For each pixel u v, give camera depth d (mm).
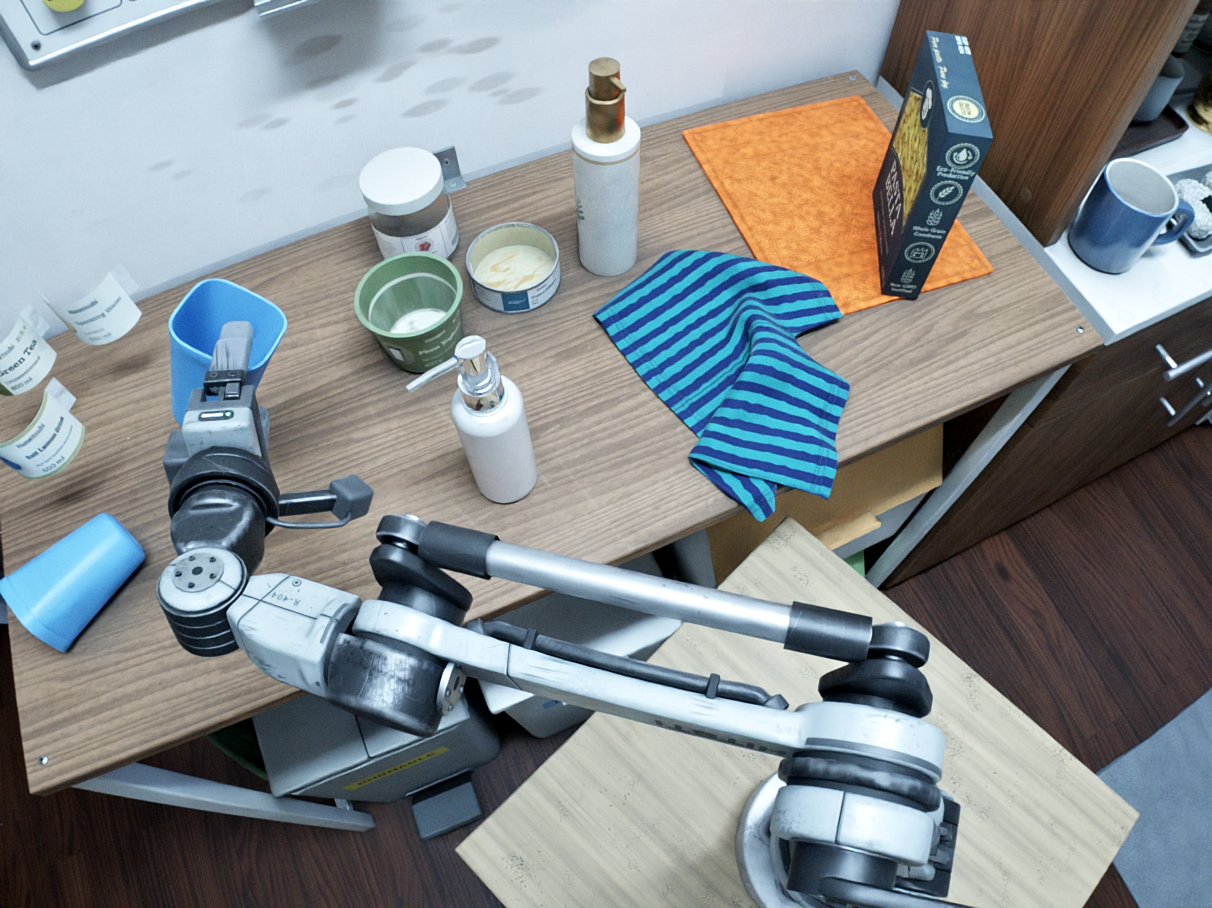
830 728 282
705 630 716
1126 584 1483
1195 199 760
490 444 533
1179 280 753
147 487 631
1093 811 628
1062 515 1557
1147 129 860
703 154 799
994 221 761
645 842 632
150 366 689
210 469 380
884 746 272
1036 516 1557
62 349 702
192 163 649
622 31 727
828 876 263
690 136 812
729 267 699
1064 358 682
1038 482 1223
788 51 831
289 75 624
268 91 627
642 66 773
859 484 928
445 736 981
